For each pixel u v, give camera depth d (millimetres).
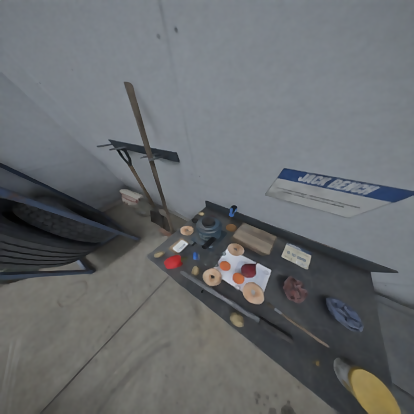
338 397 282
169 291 1037
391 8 132
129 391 680
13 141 957
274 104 244
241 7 176
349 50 162
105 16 267
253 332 366
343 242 468
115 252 1328
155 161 715
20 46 490
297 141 276
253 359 751
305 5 153
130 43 285
